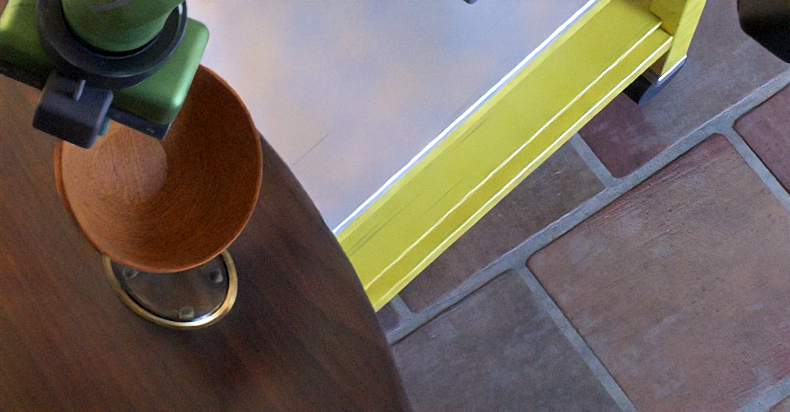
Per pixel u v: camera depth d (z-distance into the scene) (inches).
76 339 44.21
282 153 51.49
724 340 68.67
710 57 72.42
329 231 44.05
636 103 71.12
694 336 68.92
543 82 64.41
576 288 70.35
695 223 70.33
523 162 64.11
